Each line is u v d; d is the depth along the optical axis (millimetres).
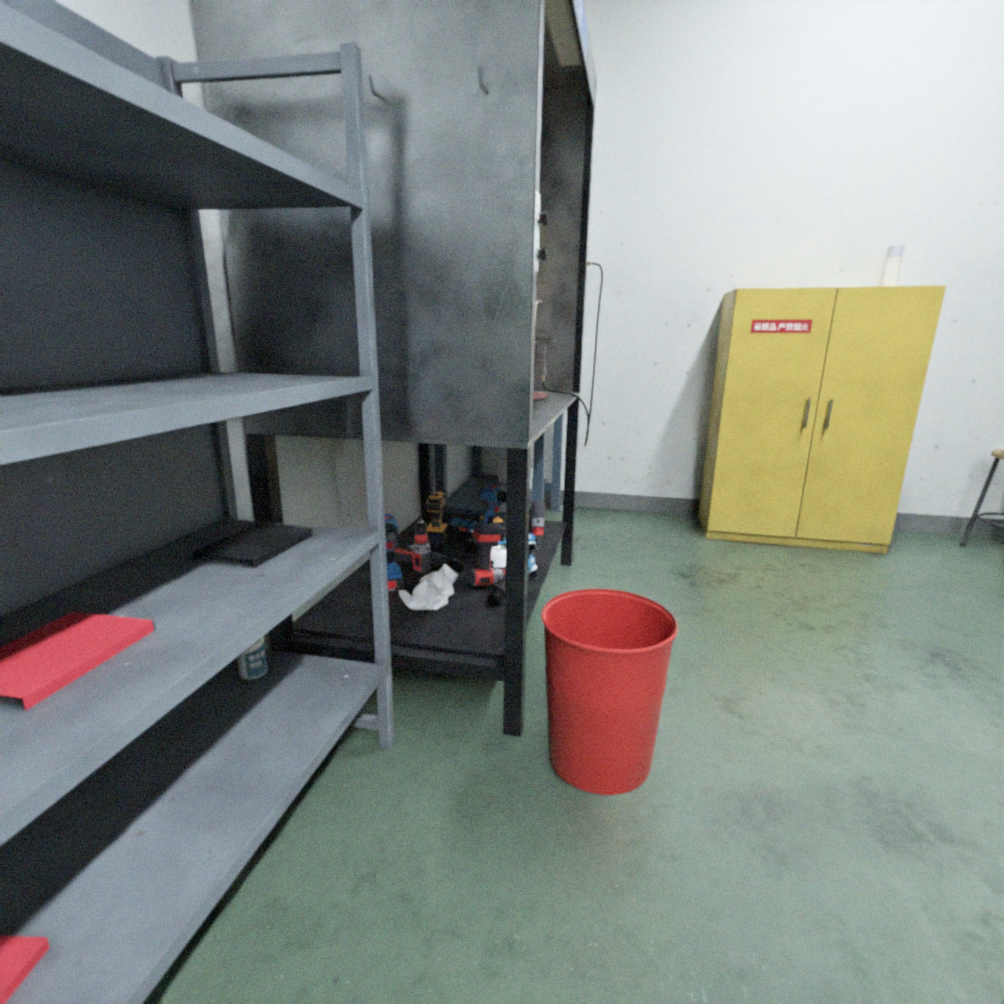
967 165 2857
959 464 3202
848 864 1245
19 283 955
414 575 2111
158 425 715
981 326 3015
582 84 2271
